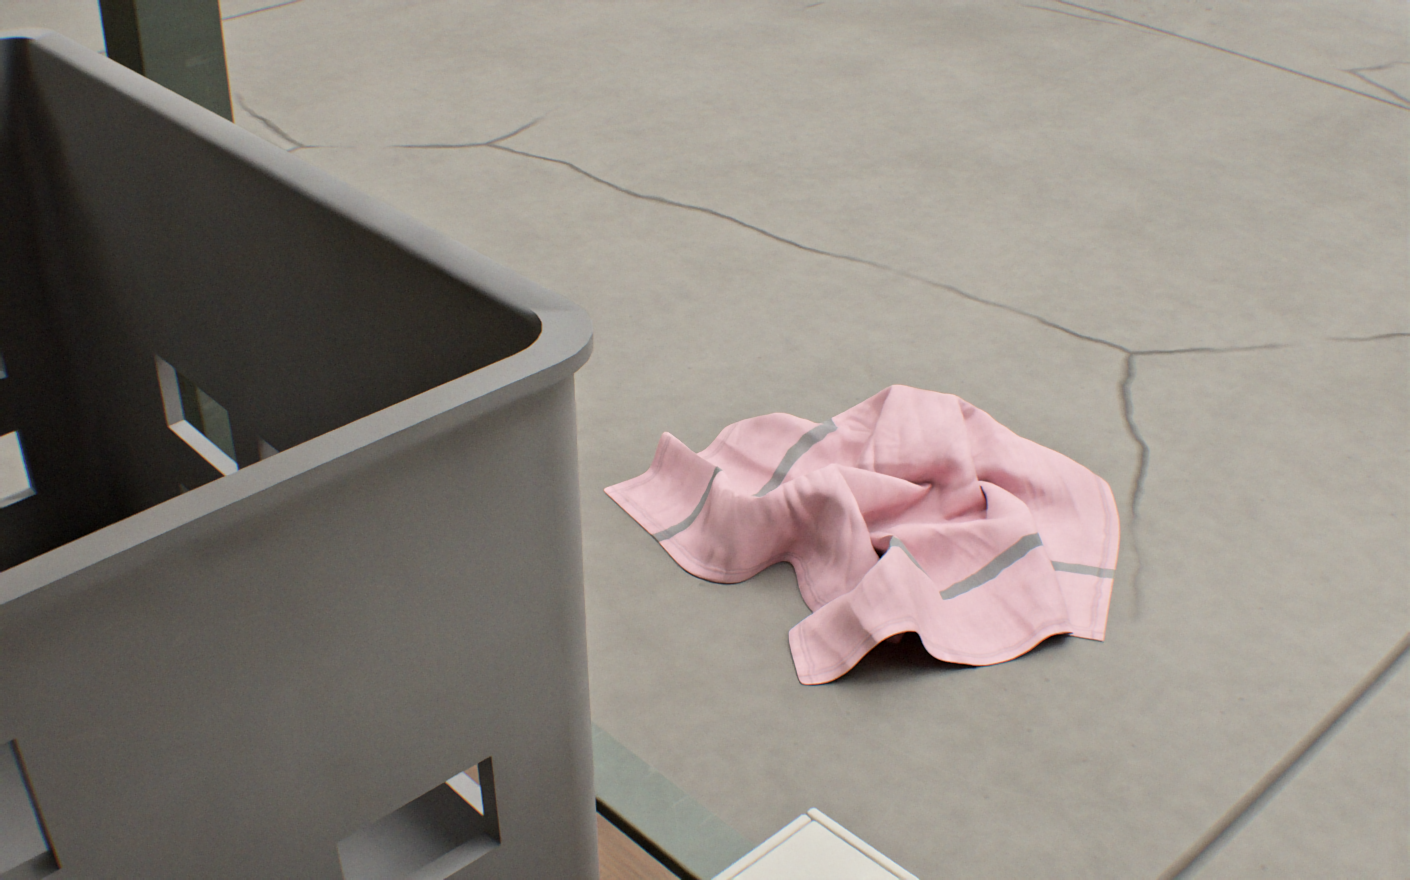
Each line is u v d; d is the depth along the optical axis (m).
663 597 0.912
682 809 0.505
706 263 1.282
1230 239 1.342
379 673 0.306
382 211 0.360
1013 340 1.178
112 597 0.255
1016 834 0.755
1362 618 0.897
